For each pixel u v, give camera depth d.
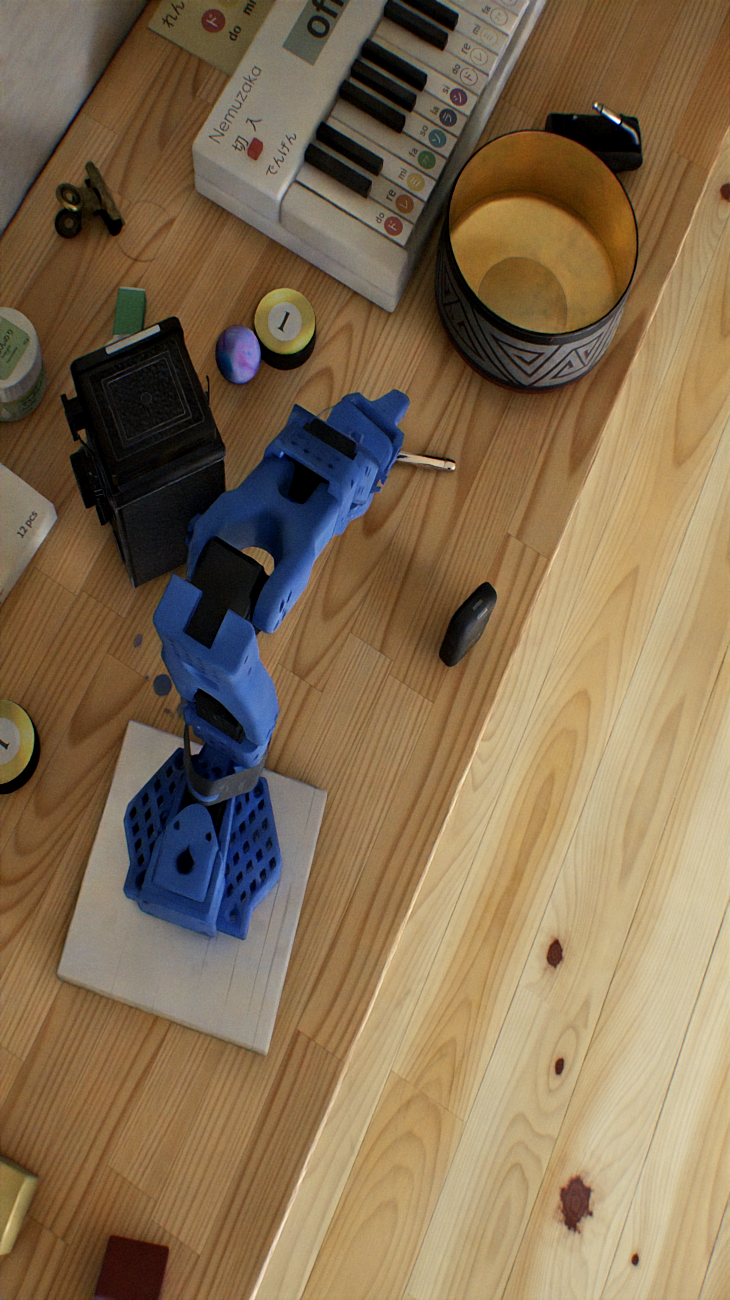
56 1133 0.771
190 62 1.024
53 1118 0.773
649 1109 1.508
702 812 1.626
